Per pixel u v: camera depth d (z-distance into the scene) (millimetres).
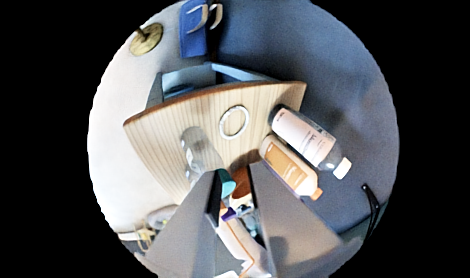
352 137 238
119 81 393
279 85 236
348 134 247
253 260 246
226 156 280
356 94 188
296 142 228
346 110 231
